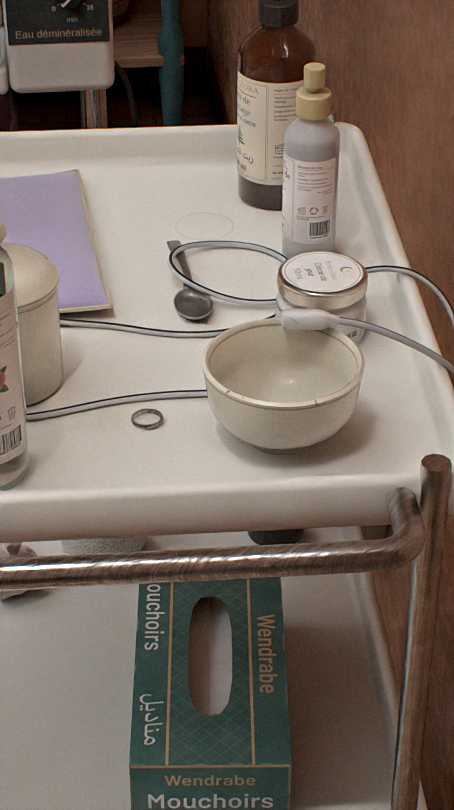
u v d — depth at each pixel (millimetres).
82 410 1025
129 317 1123
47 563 867
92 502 912
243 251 1202
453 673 1419
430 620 979
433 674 1502
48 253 1155
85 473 972
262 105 1206
